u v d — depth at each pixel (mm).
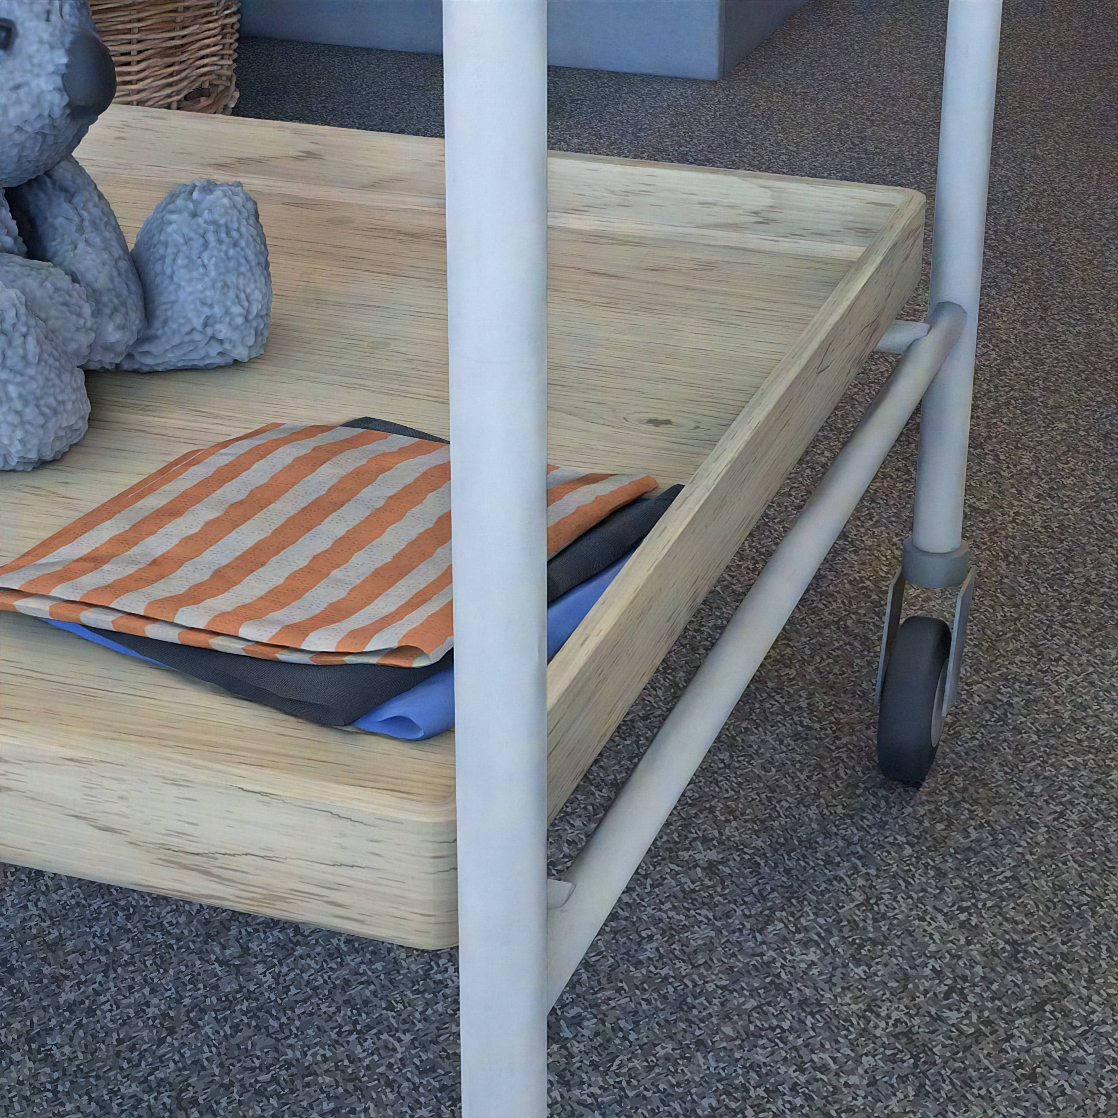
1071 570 1379
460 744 609
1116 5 2503
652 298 1060
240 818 656
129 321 956
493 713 599
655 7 2242
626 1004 1025
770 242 1117
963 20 1053
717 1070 987
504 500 575
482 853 616
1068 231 1887
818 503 917
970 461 1510
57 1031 1008
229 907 672
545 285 562
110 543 819
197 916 1081
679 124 2134
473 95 536
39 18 891
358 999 1028
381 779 712
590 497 841
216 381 977
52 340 890
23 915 1081
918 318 1724
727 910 1085
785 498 1462
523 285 555
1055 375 1632
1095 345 1679
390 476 866
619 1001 1027
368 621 763
